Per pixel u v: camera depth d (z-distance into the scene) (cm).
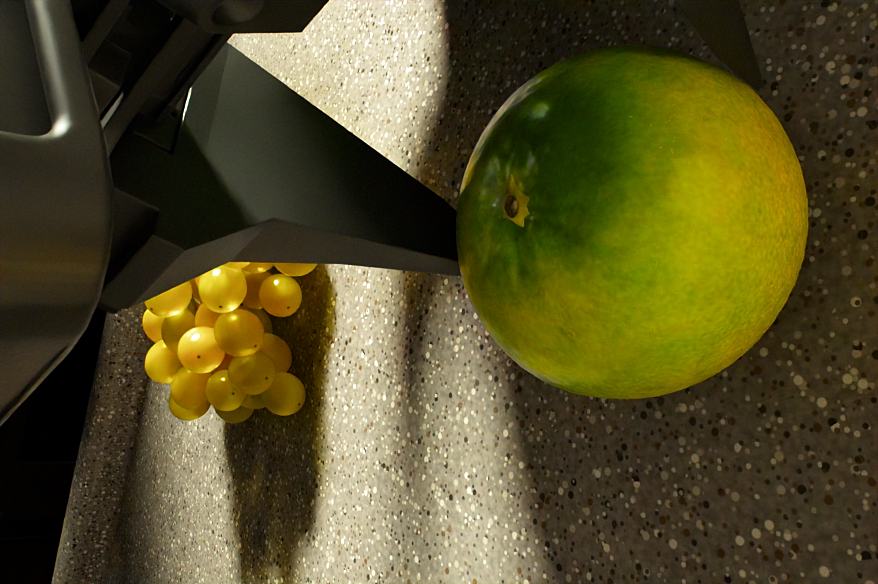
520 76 23.5
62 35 5.3
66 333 5.1
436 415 24.5
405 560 24.8
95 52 10.9
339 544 27.7
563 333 13.9
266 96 17.6
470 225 15.4
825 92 16.2
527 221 14.0
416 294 26.1
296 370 31.6
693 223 12.7
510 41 24.1
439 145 26.2
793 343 16.1
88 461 44.5
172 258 14.1
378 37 30.0
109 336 43.9
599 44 21.2
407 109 27.9
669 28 19.5
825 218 15.9
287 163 16.7
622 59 14.3
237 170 15.8
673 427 18.0
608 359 13.8
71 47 5.3
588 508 19.5
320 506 29.0
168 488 40.3
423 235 17.8
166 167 14.7
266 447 32.8
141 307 43.9
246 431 34.3
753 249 13.0
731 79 14.3
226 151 15.9
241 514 33.7
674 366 13.8
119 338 43.7
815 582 15.1
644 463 18.4
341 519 27.8
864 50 15.7
